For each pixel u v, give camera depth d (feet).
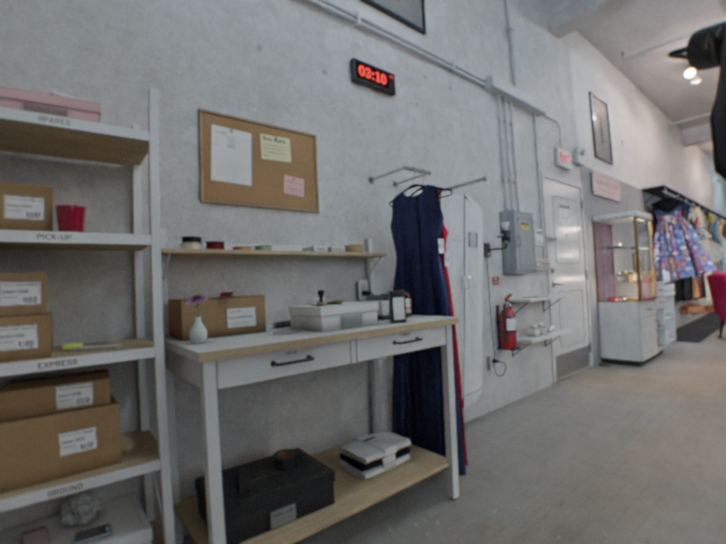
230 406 6.066
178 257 5.703
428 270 7.182
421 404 7.291
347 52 7.929
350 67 7.931
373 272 7.864
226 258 6.156
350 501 5.208
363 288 7.714
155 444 4.670
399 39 8.806
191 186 5.869
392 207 7.904
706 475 6.322
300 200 7.014
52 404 3.865
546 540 5.060
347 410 7.467
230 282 6.177
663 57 17.805
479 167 10.655
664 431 8.293
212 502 3.845
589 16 13.228
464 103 10.391
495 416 10.004
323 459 6.561
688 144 27.130
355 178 7.889
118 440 4.150
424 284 7.241
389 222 8.416
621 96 18.929
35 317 3.719
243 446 6.157
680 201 18.828
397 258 7.775
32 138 4.152
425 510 5.962
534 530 5.292
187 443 5.633
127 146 4.592
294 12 7.170
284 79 6.971
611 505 5.733
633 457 7.218
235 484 4.885
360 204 7.935
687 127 26.786
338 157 7.647
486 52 11.244
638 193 19.651
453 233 8.649
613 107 18.028
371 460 5.826
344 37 7.899
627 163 18.802
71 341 4.826
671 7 14.281
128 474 4.029
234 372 4.082
